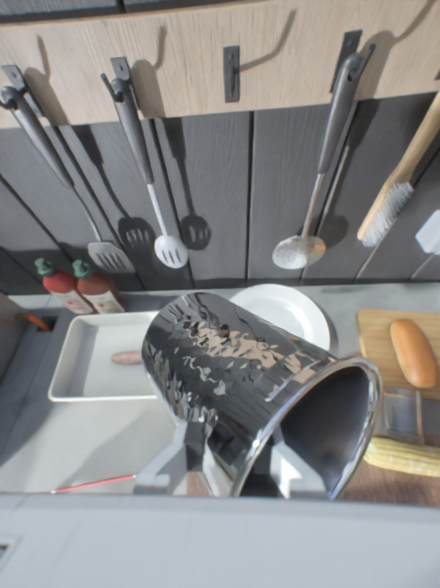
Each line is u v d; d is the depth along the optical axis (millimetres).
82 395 562
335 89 281
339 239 539
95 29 268
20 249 581
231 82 255
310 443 213
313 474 103
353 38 269
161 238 473
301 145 379
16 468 502
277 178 425
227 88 304
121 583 67
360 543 75
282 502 86
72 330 608
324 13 256
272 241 550
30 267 636
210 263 615
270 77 297
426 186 433
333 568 69
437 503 425
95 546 75
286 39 271
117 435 518
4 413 561
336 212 480
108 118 335
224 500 87
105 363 599
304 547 74
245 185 437
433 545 74
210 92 310
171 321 226
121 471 484
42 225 524
